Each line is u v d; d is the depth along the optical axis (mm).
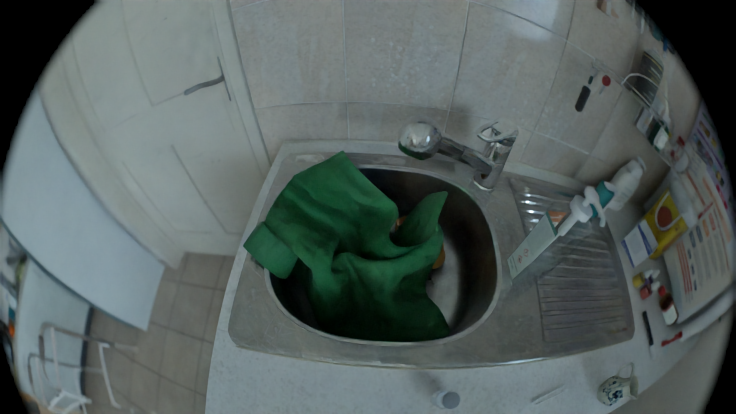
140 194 855
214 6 203
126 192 794
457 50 309
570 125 371
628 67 154
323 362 311
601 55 181
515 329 325
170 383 969
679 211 220
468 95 390
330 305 405
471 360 306
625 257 385
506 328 327
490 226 416
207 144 668
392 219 403
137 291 1046
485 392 286
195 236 1181
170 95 470
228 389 286
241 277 365
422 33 292
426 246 423
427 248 424
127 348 931
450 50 312
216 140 658
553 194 471
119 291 889
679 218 228
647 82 121
